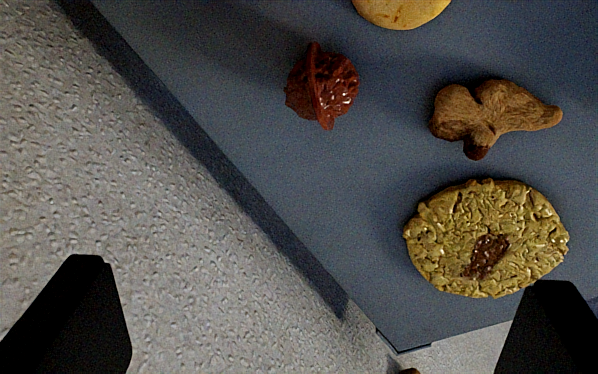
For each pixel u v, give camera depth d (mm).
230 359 264
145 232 255
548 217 255
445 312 325
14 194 205
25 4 258
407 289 320
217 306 275
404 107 246
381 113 251
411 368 410
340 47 235
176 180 294
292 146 275
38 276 198
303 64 224
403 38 226
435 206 266
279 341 306
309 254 385
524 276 280
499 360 97
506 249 269
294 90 221
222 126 278
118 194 252
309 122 263
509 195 252
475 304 315
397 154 263
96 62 283
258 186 298
